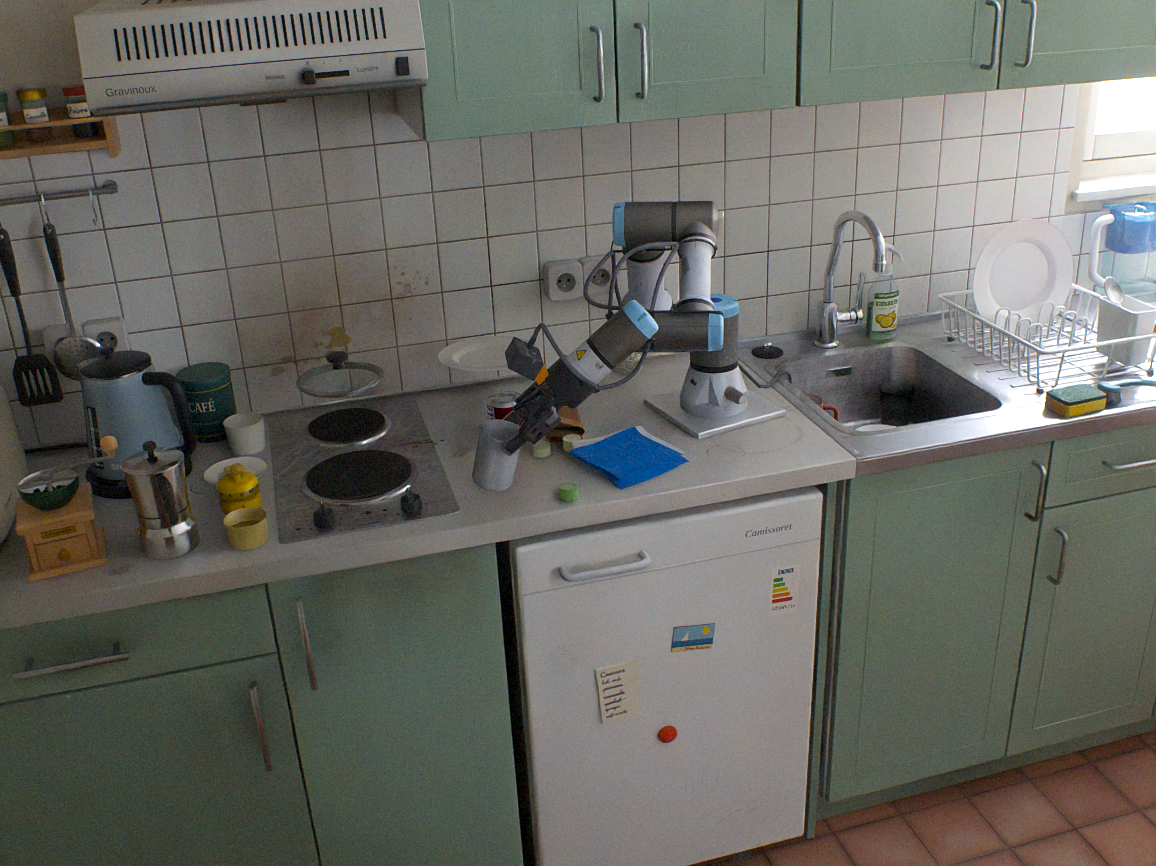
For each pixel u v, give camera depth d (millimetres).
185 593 1710
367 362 2268
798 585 2030
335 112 2063
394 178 2140
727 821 2217
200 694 1808
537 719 1989
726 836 2233
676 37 1854
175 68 1542
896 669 2205
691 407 2113
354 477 1944
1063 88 2452
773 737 2161
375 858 2038
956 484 2061
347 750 1928
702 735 2109
